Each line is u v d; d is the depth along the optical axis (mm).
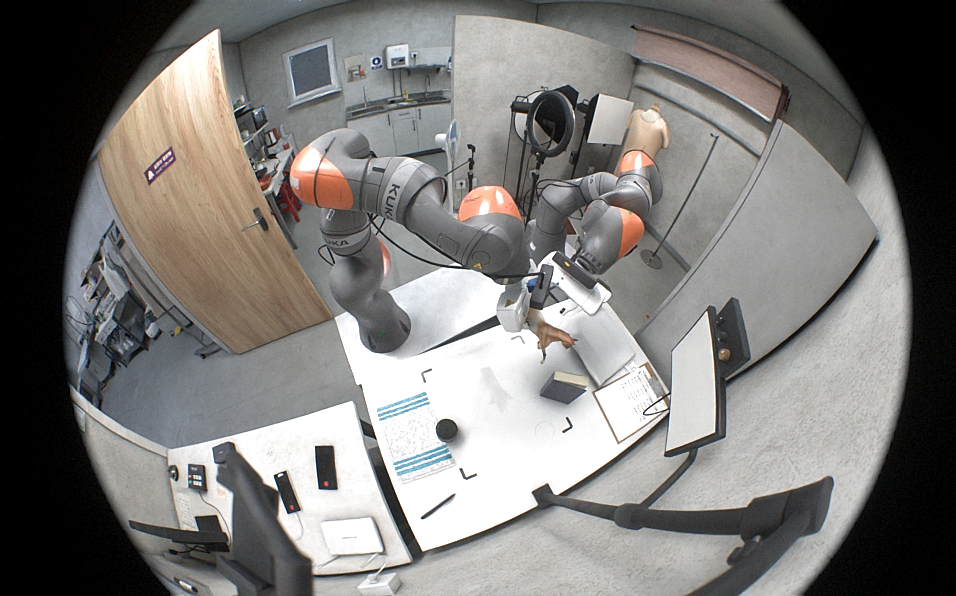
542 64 1619
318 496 593
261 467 596
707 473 297
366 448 728
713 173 1672
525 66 1605
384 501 631
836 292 235
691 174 1914
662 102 1770
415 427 799
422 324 1135
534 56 1535
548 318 1082
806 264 309
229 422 1222
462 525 627
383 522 584
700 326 409
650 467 541
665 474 432
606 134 1937
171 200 533
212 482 479
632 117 1629
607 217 594
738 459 250
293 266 1320
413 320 1143
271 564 59
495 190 468
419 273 2131
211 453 551
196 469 461
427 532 603
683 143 1824
